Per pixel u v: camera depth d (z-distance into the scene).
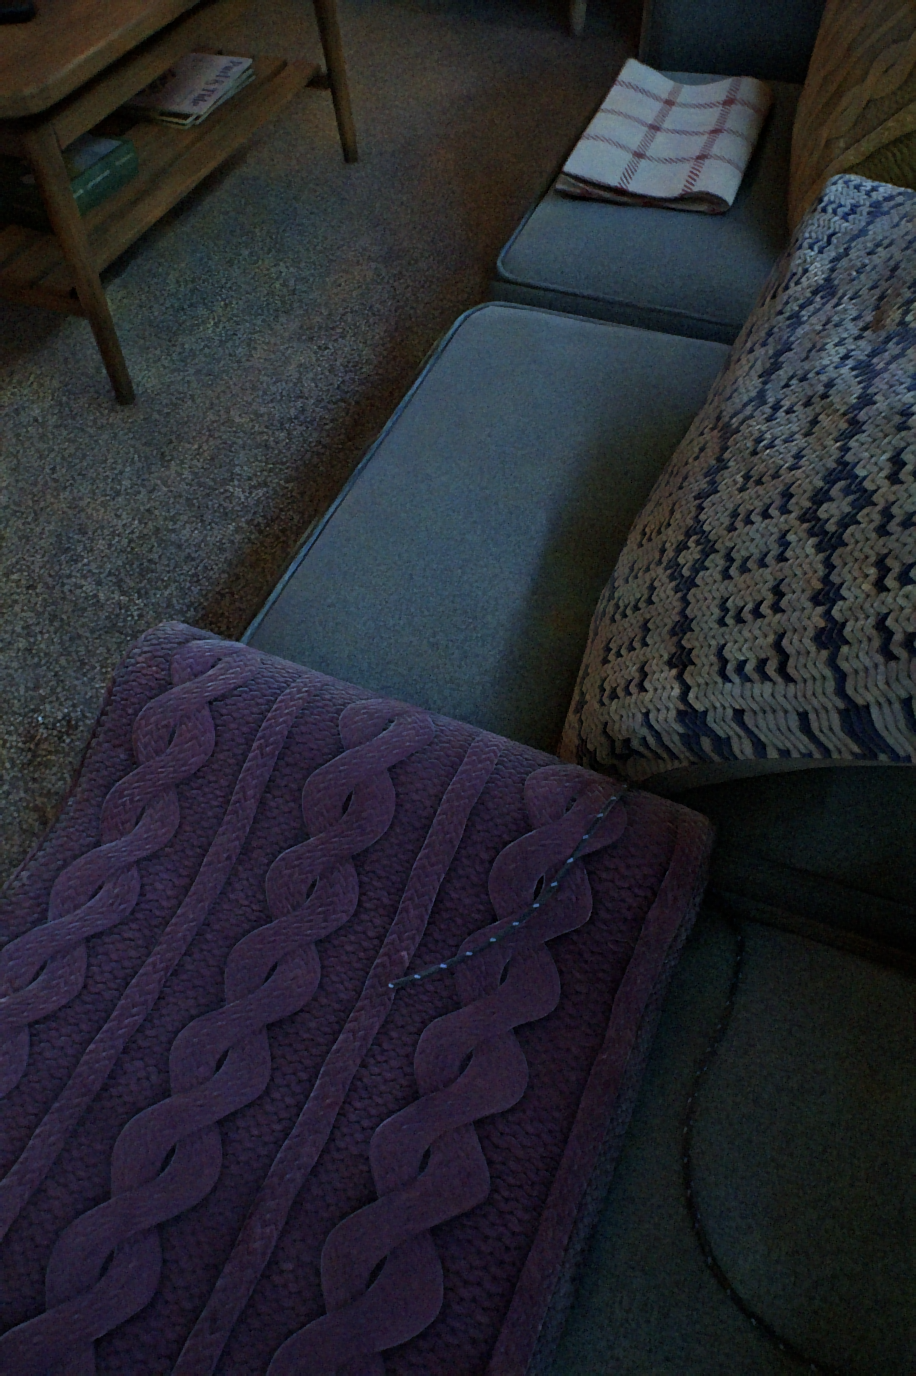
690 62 1.080
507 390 0.726
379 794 0.442
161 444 1.355
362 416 1.382
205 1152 0.386
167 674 0.479
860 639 0.356
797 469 0.400
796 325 0.493
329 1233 0.366
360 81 2.029
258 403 1.404
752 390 0.481
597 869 0.423
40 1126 0.393
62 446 1.357
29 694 1.102
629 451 0.671
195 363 1.464
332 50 1.657
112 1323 0.353
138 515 1.272
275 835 0.449
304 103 1.974
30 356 1.483
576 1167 0.385
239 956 0.432
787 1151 0.406
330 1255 0.362
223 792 0.458
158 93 1.600
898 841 0.507
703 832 0.439
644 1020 0.420
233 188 1.775
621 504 0.646
